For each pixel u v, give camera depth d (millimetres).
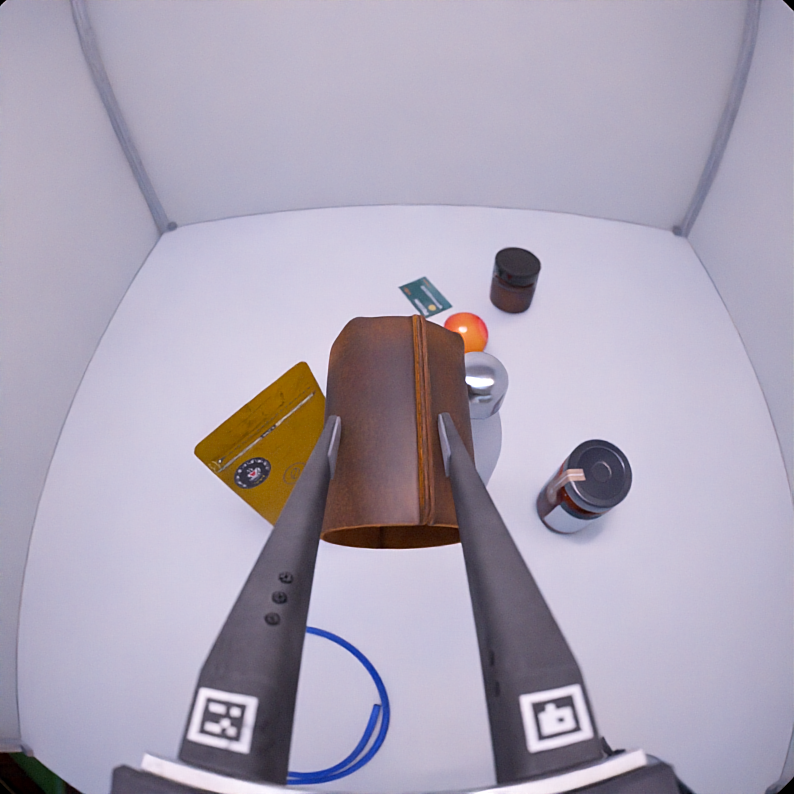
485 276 665
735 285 575
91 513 475
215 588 425
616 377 546
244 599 81
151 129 602
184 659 374
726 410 501
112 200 628
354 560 441
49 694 311
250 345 616
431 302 637
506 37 458
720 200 571
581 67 478
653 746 273
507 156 670
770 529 391
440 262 688
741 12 234
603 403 526
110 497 489
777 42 212
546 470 483
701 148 541
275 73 535
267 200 789
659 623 362
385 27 463
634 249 701
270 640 72
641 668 336
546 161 665
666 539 417
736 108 416
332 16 443
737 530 403
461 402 191
